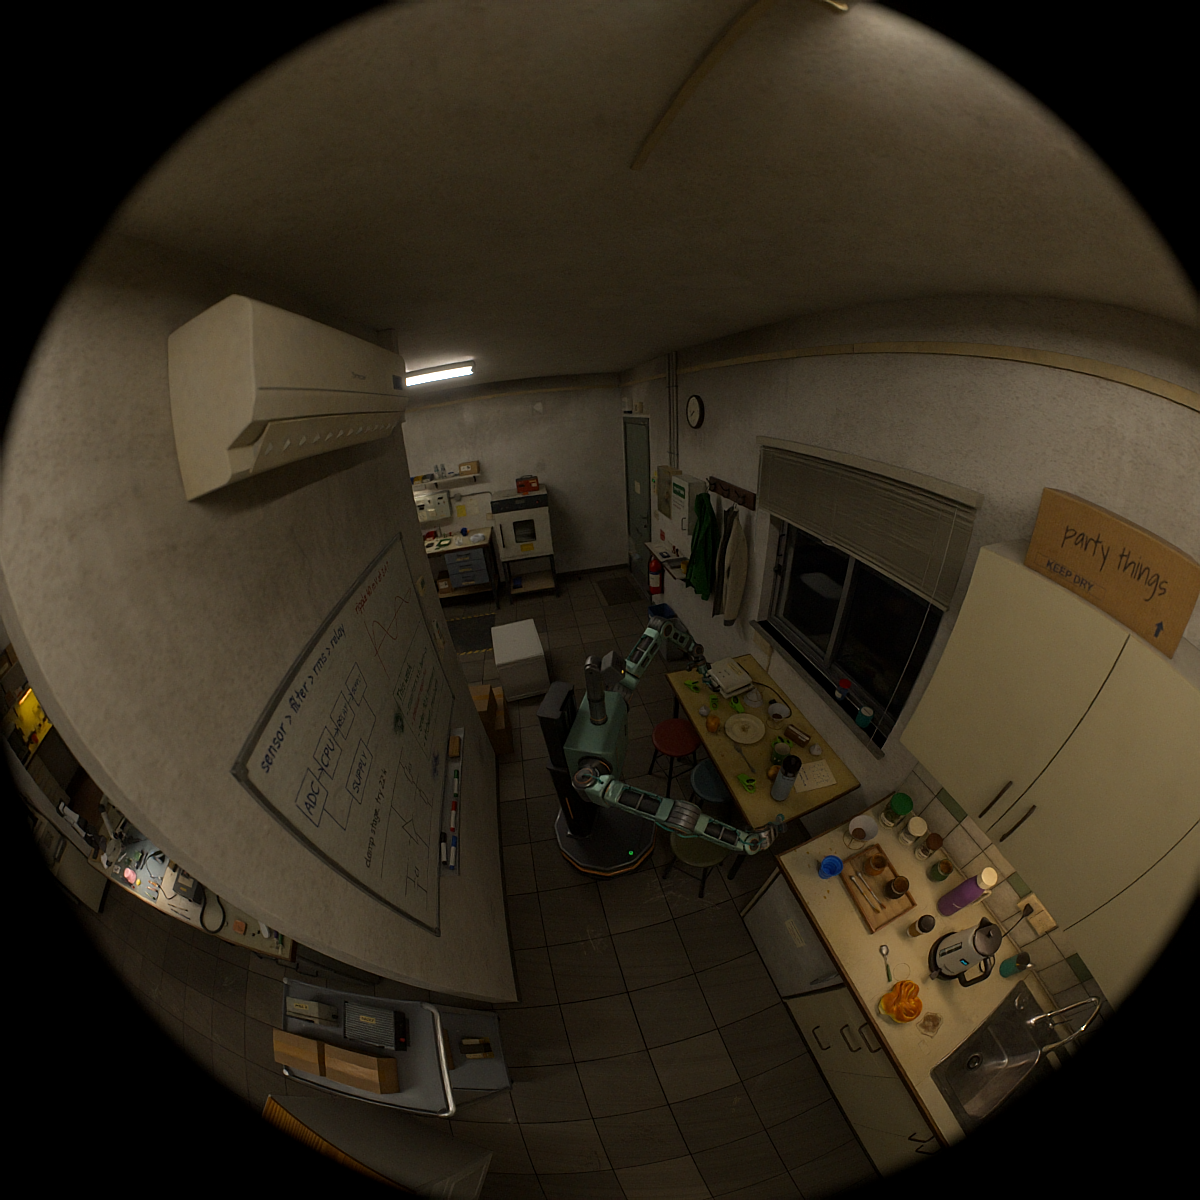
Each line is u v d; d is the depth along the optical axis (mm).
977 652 615
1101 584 324
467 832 1409
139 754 161
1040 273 271
